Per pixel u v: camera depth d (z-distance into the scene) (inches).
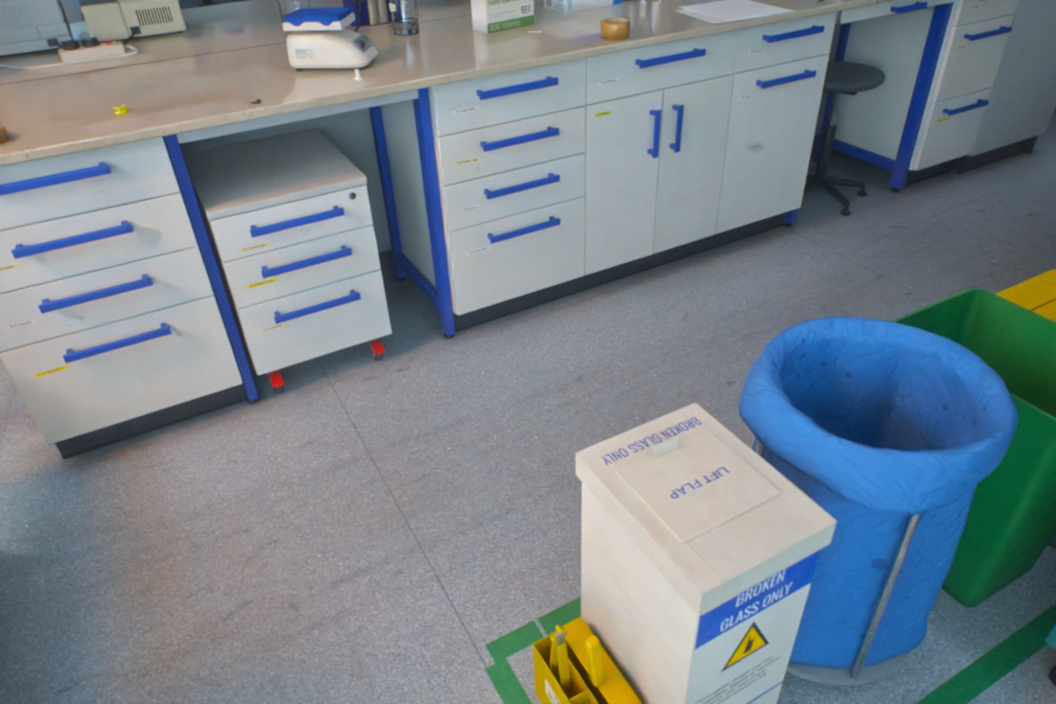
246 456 82.95
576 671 53.27
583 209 98.39
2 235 67.33
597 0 103.69
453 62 82.49
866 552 50.05
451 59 83.61
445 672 60.70
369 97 75.78
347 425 86.66
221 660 62.37
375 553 71.05
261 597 67.41
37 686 61.06
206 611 66.40
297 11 81.01
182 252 75.84
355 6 97.94
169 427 87.59
